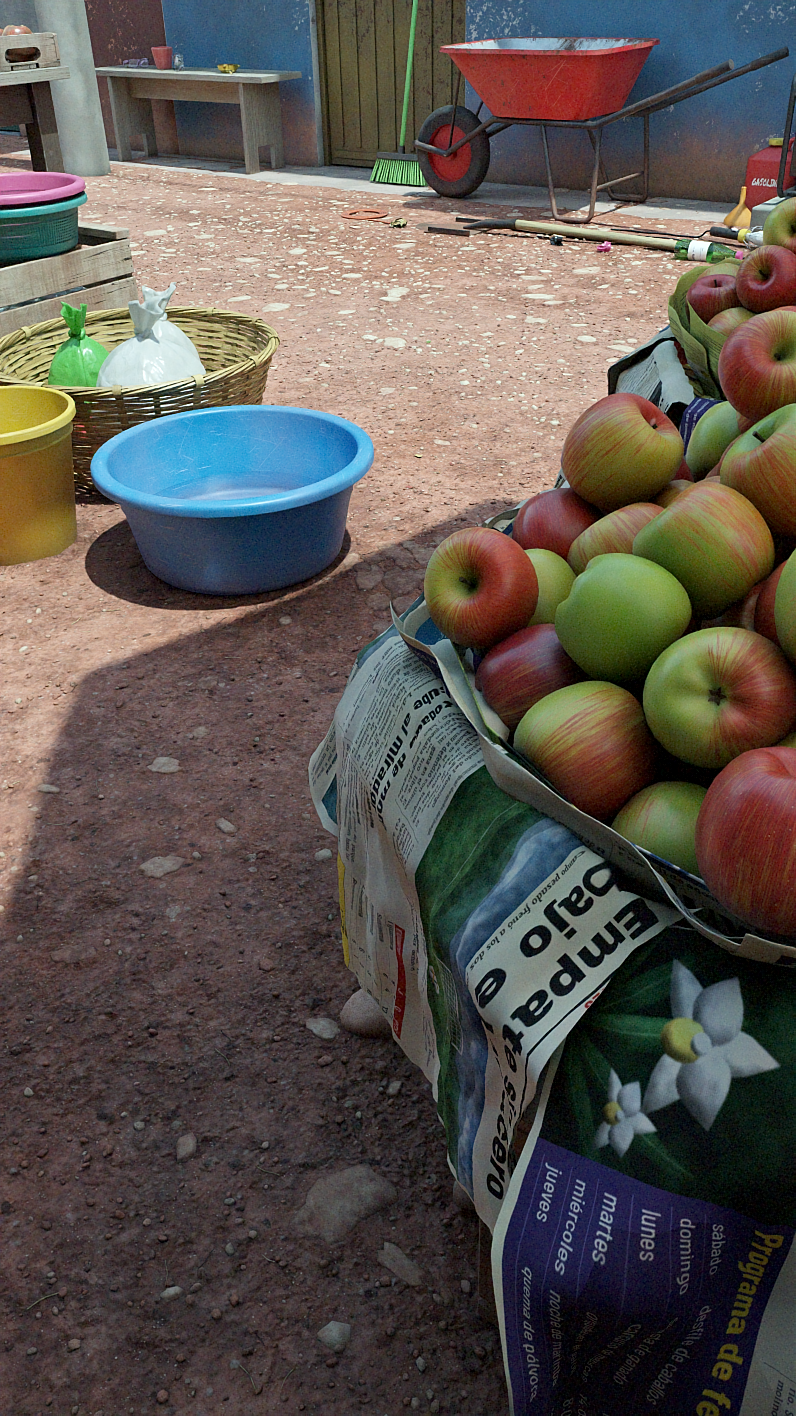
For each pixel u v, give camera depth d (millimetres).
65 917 1372
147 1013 1243
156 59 6064
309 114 5944
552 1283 498
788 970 505
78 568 2162
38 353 2624
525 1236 515
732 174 4879
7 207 2547
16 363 2564
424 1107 1134
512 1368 508
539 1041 529
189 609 2014
